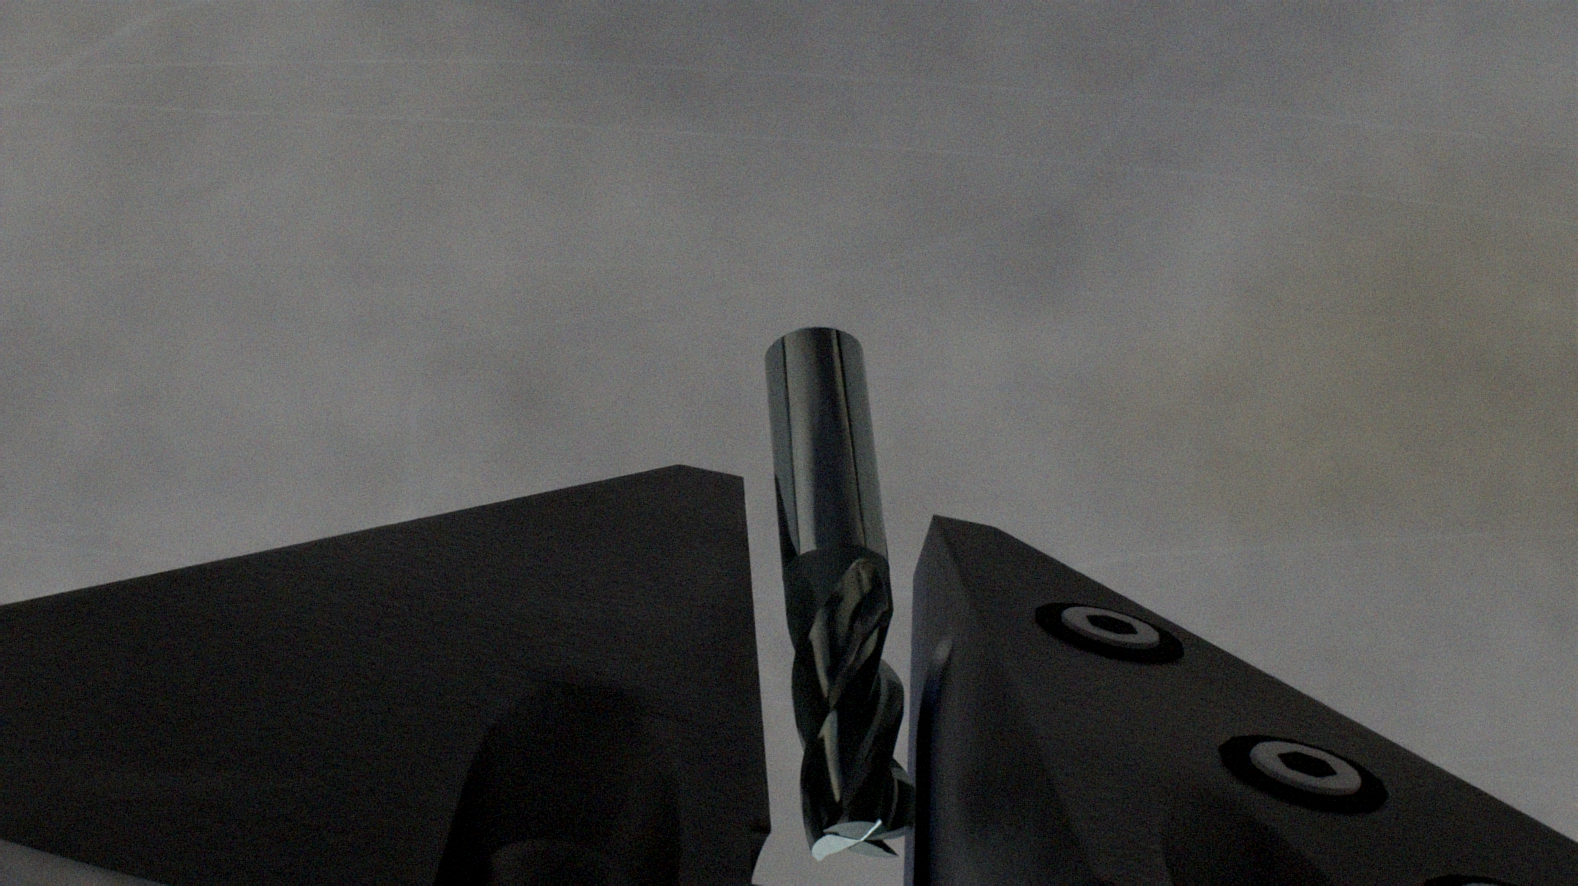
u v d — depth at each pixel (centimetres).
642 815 6.5
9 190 12.9
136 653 6.5
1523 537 11.6
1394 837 7.2
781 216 12.3
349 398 12.6
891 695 9.6
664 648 7.9
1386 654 11.7
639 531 9.5
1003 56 12.1
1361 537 11.7
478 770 6.4
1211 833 7.2
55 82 12.9
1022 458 12.0
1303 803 7.5
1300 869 6.8
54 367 12.8
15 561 12.8
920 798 9.9
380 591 7.8
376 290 12.6
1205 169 11.9
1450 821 7.5
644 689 7.3
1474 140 11.7
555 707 7.1
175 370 12.7
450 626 7.6
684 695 7.4
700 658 7.8
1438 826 7.5
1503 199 11.7
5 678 6.0
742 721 7.2
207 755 5.8
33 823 5.0
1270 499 11.8
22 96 13.0
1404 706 11.7
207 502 12.7
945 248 12.1
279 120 12.7
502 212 12.5
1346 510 11.8
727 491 10.8
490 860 5.7
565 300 12.4
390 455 12.5
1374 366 11.8
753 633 8.3
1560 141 11.7
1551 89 11.7
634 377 12.3
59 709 5.9
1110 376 12.0
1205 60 12.0
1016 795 7.7
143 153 12.8
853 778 9.0
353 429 12.5
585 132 12.4
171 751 5.8
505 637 7.6
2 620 6.5
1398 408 11.7
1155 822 7.0
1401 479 11.7
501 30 12.5
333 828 5.5
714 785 6.5
